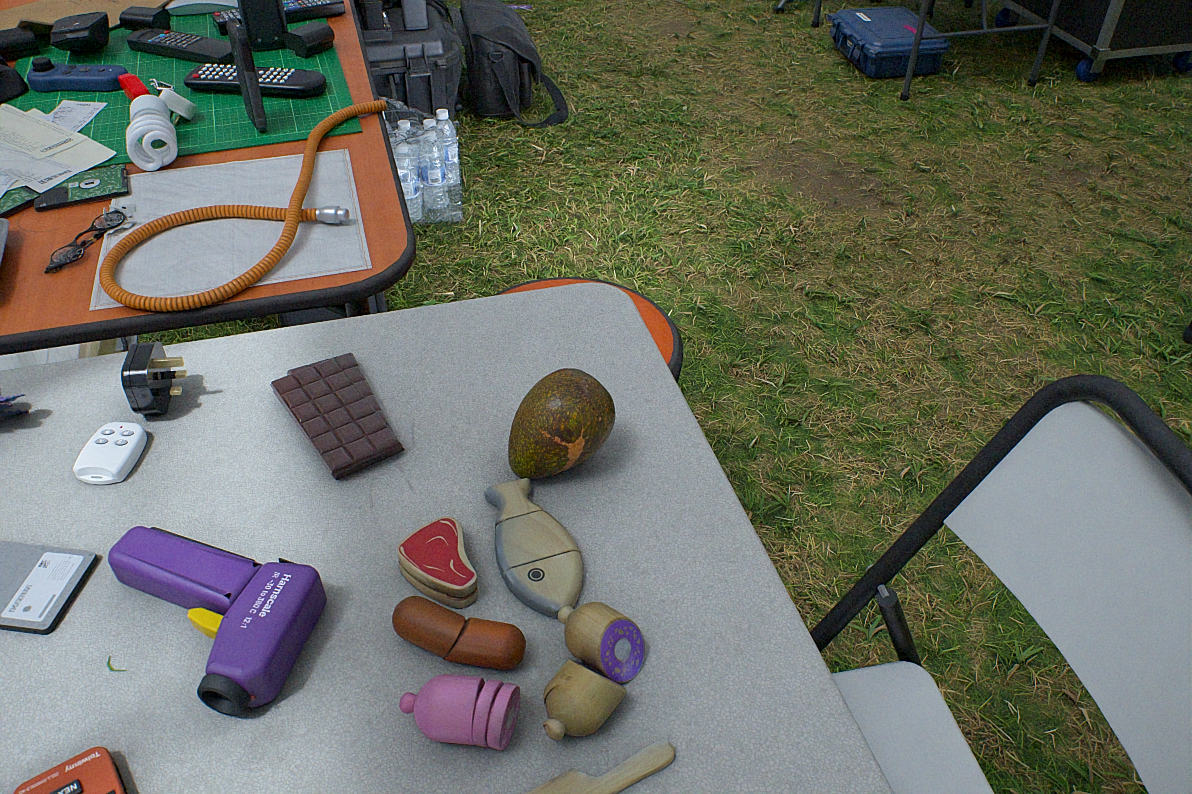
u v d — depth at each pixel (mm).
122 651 647
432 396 850
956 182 2692
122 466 763
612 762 594
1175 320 2213
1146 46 3141
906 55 3161
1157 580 737
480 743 582
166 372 831
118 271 989
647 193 2617
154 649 649
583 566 709
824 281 2310
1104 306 2250
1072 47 3479
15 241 1031
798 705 625
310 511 746
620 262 2336
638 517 746
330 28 1422
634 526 739
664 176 2690
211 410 831
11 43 1381
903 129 2941
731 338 2135
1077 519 800
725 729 611
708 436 1895
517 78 2873
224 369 873
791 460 1844
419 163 2531
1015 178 2717
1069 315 2221
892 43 3139
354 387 828
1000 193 2650
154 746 596
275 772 585
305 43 1389
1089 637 775
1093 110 3072
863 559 1667
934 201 2582
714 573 706
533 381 867
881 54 3138
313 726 608
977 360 2089
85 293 960
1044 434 830
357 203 1098
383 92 2708
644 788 581
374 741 602
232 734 603
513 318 938
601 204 2556
